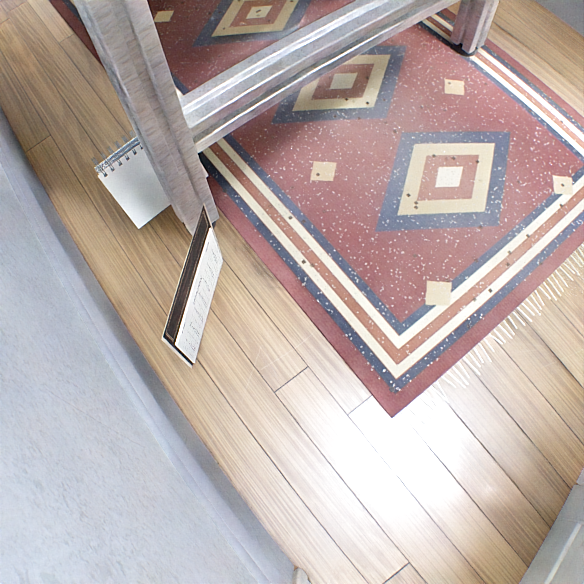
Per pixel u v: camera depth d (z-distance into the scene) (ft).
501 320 2.118
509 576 1.737
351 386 2.060
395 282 2.202
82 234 2.377
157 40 1.280
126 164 2.085
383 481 1.913
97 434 1.045
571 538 1.605
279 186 2.406
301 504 1.893
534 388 2.017
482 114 2.540
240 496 1.897
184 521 1.175
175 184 1.873
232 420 2.027
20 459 0.647
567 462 1.891
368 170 2.422
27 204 1.898
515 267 2.207
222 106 1.704
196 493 1.463
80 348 1.402
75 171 2.523
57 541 0.584
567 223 2.282
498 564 1.759
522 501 1.847
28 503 0.585
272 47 1.807
